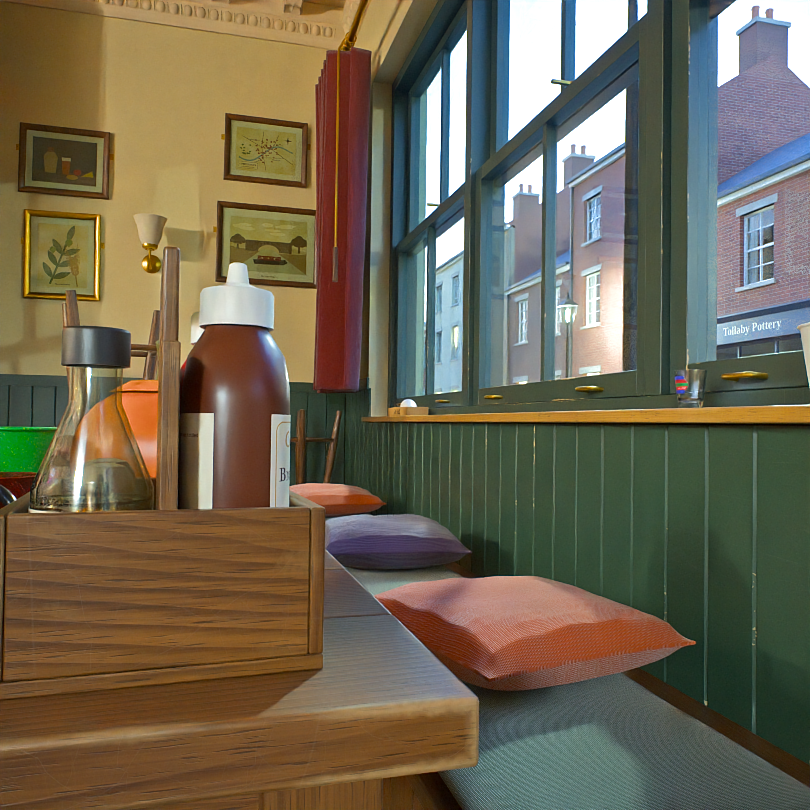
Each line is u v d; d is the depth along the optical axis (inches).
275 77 144.49
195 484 13.73
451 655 34.53
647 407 51.79
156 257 137.76
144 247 132.57
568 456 56.03
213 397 13.65
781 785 26.73
